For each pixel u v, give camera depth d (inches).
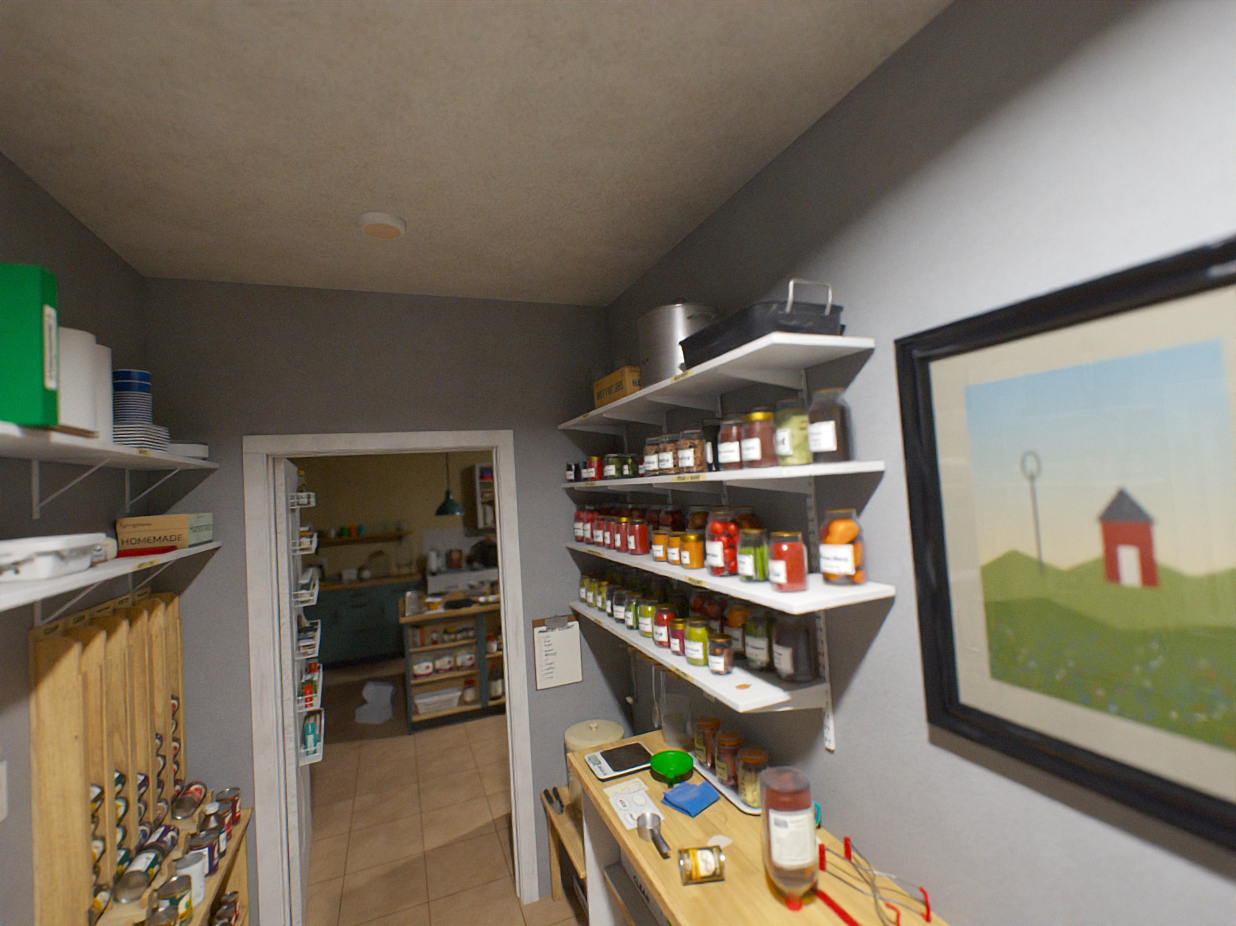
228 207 63.83
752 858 54.17
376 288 91.65
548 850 97.81
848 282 51.89
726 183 65.52
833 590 47.86
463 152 56.33
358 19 39.81
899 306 46.85
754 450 50.14
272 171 57.45
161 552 64.60
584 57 44.74
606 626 83.75
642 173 62.27
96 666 57.84
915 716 47.05
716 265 72.36
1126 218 32.24
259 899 81.05
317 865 108.81
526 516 100.19
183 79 44.30
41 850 51.56
